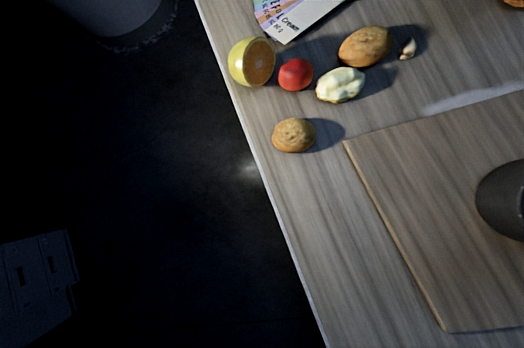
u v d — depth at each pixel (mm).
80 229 1459
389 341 253
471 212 231
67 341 1441
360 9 276
